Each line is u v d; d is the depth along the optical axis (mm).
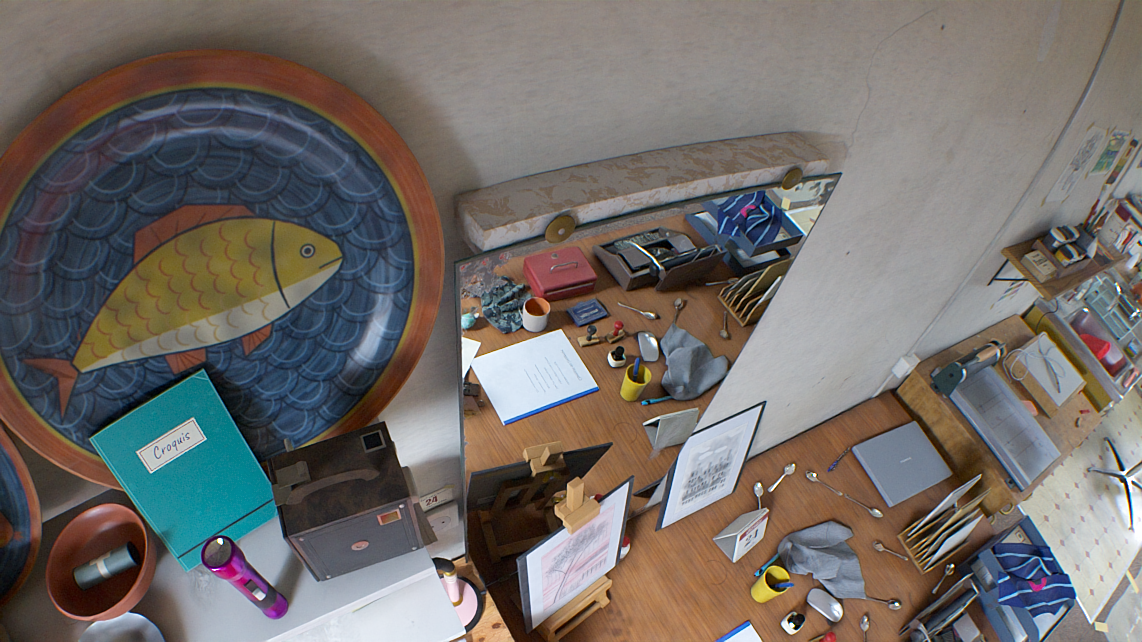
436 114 418
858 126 616
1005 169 856
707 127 540
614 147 522
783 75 504
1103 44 528
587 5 374
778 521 1566
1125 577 2251
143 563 482
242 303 450
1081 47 538
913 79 560
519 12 363
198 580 531
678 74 466
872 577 1491
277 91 323
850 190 738
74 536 505
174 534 510
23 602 516
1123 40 509
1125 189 1309
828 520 1569
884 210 823
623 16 393
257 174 377
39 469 514
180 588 527
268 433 548
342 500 453
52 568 481
